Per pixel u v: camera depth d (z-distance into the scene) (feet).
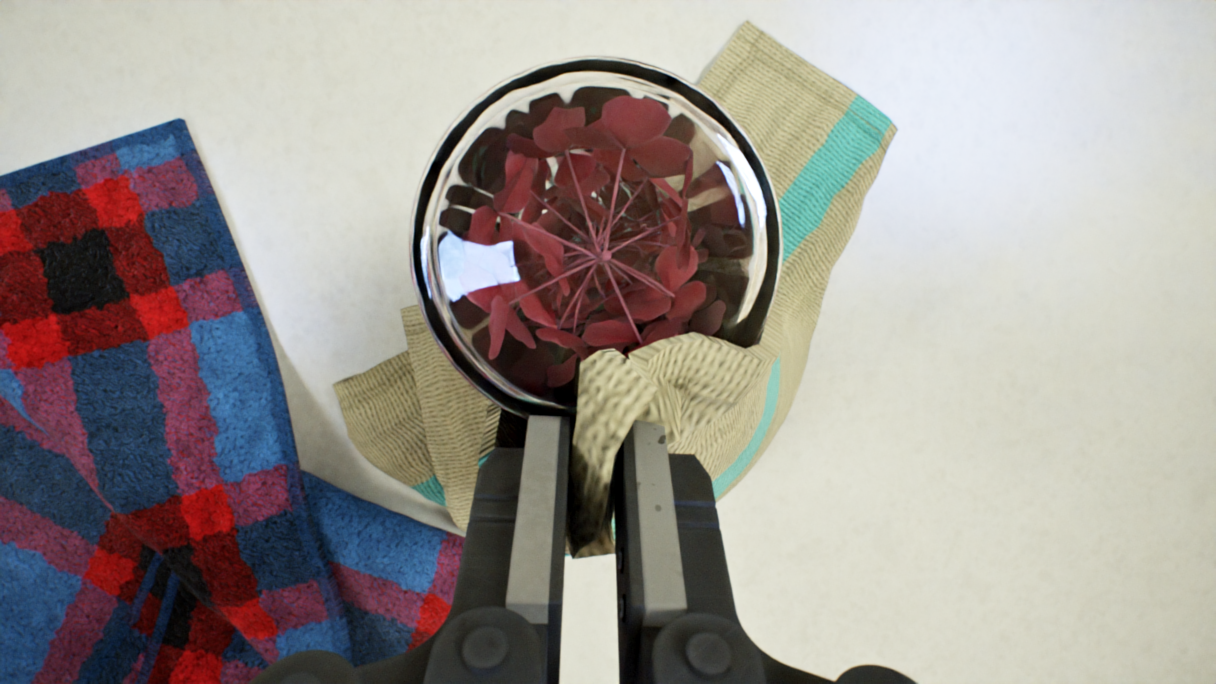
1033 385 0.968
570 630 1.007
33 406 0.877
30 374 0.878
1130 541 1.002
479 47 0.895
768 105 0.874
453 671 0.245
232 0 0.882
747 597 1.005
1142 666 1.030
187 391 0.915
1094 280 0.949
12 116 0.897
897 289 0.946
